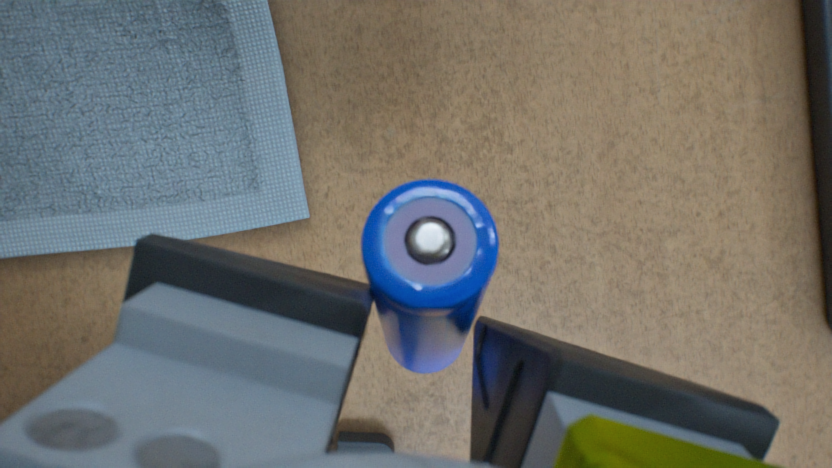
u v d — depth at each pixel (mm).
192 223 214
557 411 65
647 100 221
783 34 221
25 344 220
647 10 219
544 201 223
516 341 89
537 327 226
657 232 225
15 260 218
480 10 217
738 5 220
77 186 212
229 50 211
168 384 56
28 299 219
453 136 220
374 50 217
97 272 219
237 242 220
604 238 225
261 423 54
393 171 220
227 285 68
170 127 212
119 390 53
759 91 223
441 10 217
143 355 60
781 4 221
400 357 128
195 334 60
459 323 93
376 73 217
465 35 217
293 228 221
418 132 220
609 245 225
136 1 209
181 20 209
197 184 214
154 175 214
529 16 218
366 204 221
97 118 210
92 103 209
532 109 220
